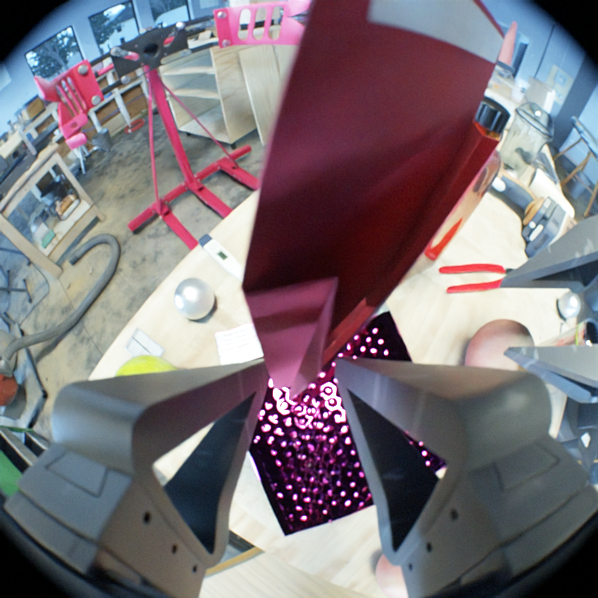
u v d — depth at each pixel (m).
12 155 0.666
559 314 0.258
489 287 0.267
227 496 0.051
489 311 0.264
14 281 1.423
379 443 0.061
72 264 1.421
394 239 0.117
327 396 0.221
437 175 0.090
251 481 0.197
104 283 1.327
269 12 0.593
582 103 1.523
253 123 1.802
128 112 2.311
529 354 0.078
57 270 1.375
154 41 0.601
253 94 1.490
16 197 0.821
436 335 0.255
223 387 0.056
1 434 0.579
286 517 0.176
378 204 0.053
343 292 0.105
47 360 1.140
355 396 0.079
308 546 0.166
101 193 1.780
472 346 0.213
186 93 1.494
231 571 0.216
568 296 0.235
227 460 0.058
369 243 0.075
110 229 1.571
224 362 0.240
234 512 0.182
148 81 0.814
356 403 0.076
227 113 1.522
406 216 0.097
